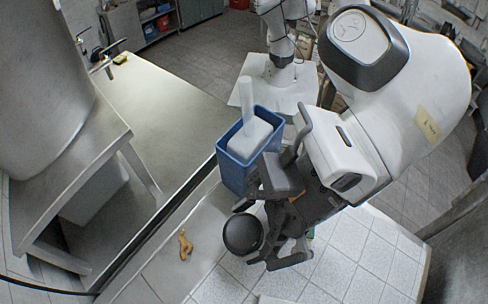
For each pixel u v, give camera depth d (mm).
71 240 362
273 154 171
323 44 185
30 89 179
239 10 4173
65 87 249
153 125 597
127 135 296
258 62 1014
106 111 326
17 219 180
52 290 177
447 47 101
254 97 832
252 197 275
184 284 318
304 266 334
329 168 127
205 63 2580
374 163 146
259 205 414
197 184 521
